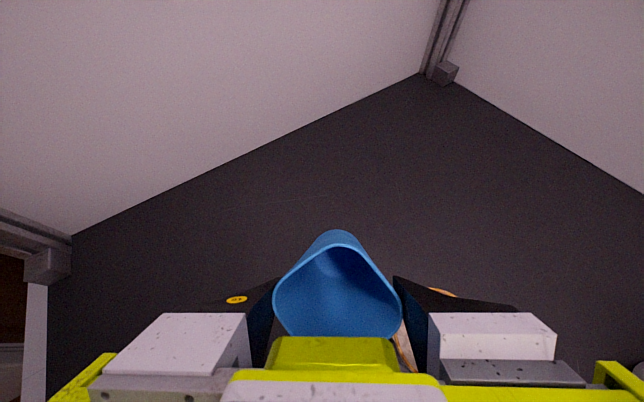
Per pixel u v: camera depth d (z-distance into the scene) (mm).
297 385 56
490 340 80
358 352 61
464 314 90
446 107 523
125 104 318
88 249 400
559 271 333
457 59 536
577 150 430
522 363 79
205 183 457
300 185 440
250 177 457
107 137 335
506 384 74
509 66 458
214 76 351
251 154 488
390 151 468
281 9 334
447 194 409
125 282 366
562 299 315
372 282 180
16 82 252
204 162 453
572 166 422
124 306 348
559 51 389
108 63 279
